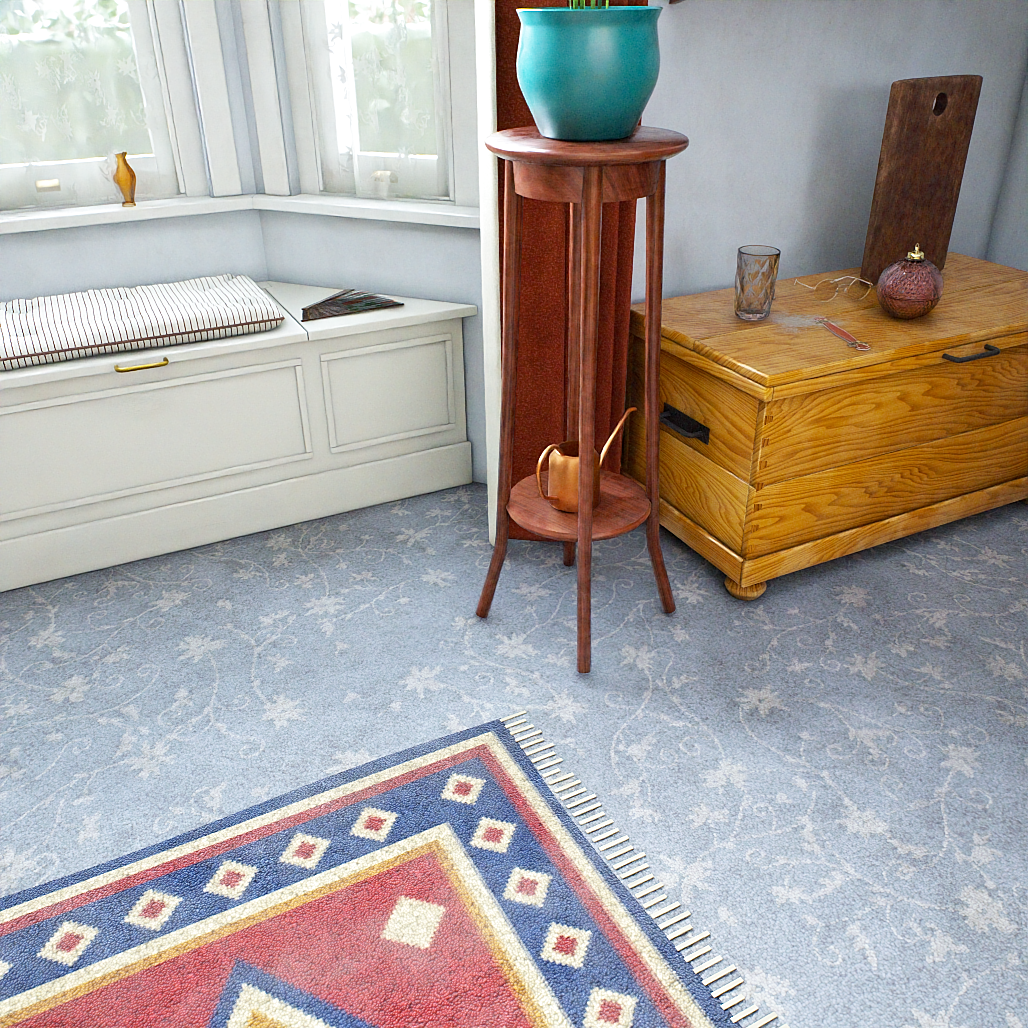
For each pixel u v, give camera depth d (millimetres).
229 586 1922
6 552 1880
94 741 1529
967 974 1153
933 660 1687
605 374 1930
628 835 1347
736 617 1809
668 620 1802
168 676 1672
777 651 1715
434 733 1536
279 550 2044
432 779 1440
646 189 1374
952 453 1932
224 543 2072
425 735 1532
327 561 2002
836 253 2277
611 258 1814
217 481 2027
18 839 1353
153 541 2007
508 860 1305
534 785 1429
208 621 1816
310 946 1191
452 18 1877
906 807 1387
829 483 1801
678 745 1506
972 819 1366
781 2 1925
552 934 1202
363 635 1771
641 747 1503
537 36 1284
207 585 1926
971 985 1140
